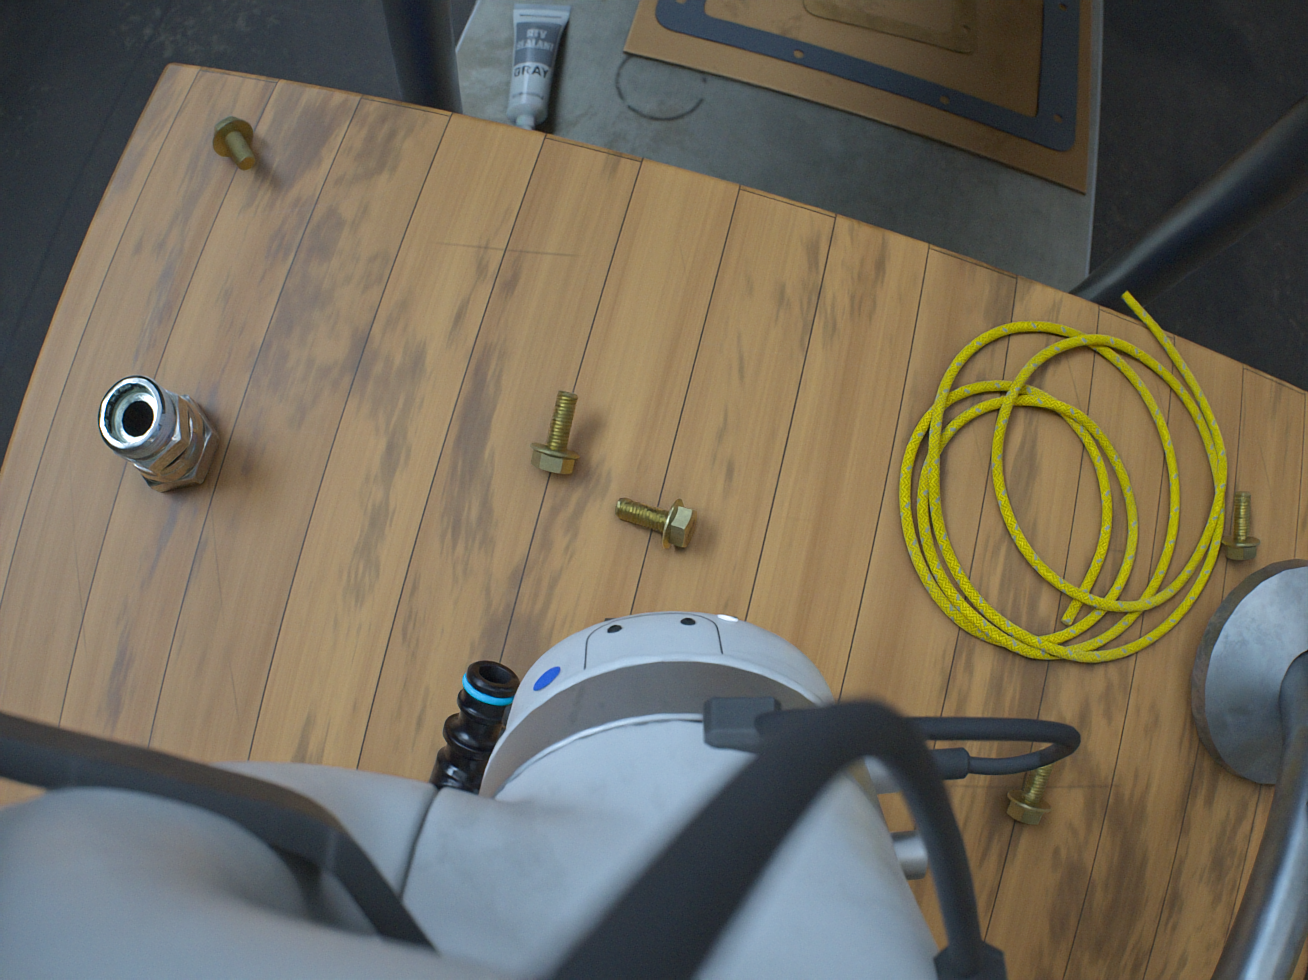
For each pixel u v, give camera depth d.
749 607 0.371
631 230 0.391
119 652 0.339
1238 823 0.380
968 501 0.389
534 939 0.109
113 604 0.341
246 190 0.375
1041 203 0.817
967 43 0.834
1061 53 0.847
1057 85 0.839
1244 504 0.387
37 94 1.000
